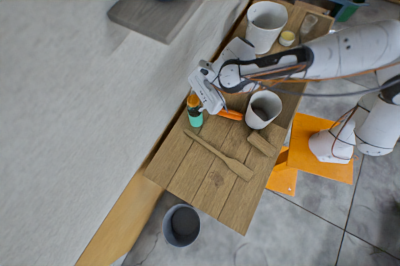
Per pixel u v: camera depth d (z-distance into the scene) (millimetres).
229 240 1518
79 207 608
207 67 640
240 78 495
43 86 337
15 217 409
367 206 1588
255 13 1054
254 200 833
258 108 981
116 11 379
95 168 589
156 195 1453
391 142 595
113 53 445
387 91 409
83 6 336
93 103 460
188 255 1486
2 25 254
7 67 279
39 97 339
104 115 515
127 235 1241
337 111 1904
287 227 1543
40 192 439
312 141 969
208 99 708
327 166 950
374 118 593
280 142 925
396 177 1667
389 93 406
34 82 321
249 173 864
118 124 592
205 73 645
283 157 1372
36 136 368
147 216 1503
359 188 1640
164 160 904
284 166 1435
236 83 511
